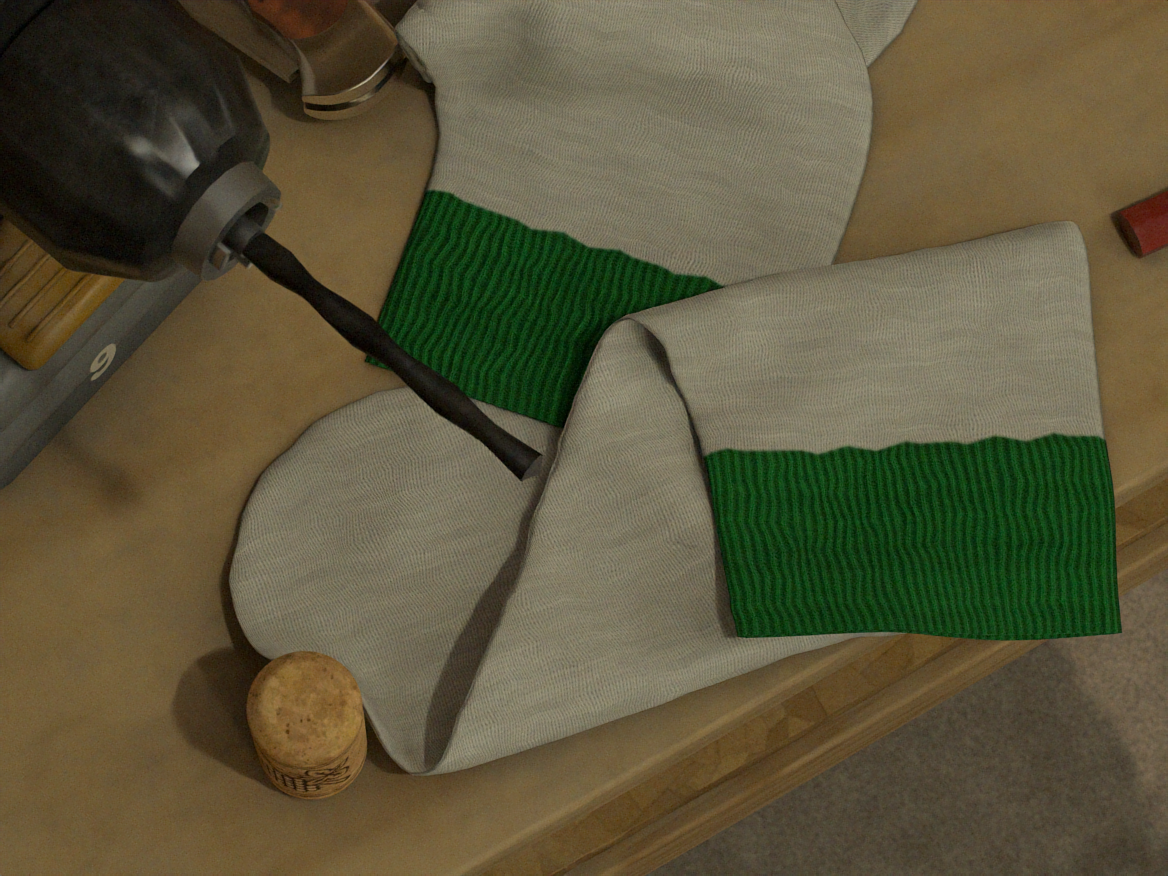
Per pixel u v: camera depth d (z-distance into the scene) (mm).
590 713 611
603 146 664
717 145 665
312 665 577
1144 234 658
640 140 665
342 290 652
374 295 652
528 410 640
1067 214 667
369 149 664
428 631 624
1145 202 663
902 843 1393
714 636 618
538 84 657
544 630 610
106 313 612
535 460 451
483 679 604
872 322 642
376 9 655
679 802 1175
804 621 615
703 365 638
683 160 664
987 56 679
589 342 648
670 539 627
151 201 449
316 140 664
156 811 611
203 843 609
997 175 669
